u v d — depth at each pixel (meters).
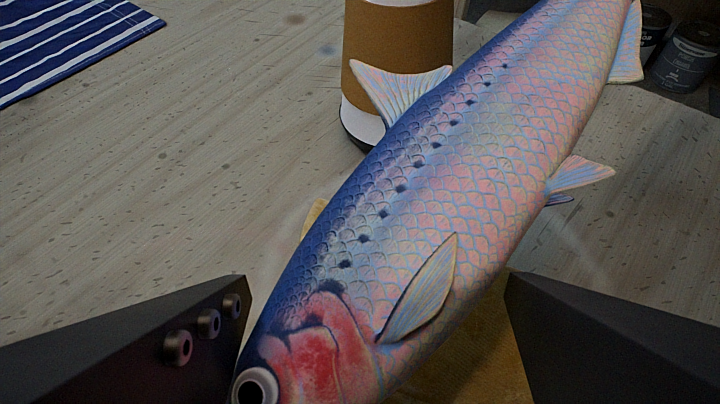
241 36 0.341
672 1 1.731
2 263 0.218
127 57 0.322
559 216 0.243
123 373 0.065
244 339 0.198
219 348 0.105
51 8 0.354
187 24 0.350
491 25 1.709
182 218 0.237
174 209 0.240
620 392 0.068
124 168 0.257
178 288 0.212
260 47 0.333
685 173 0.264
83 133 0.274
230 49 0.331
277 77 0.311
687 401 0.054
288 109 0.291
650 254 0.229
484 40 0.345
